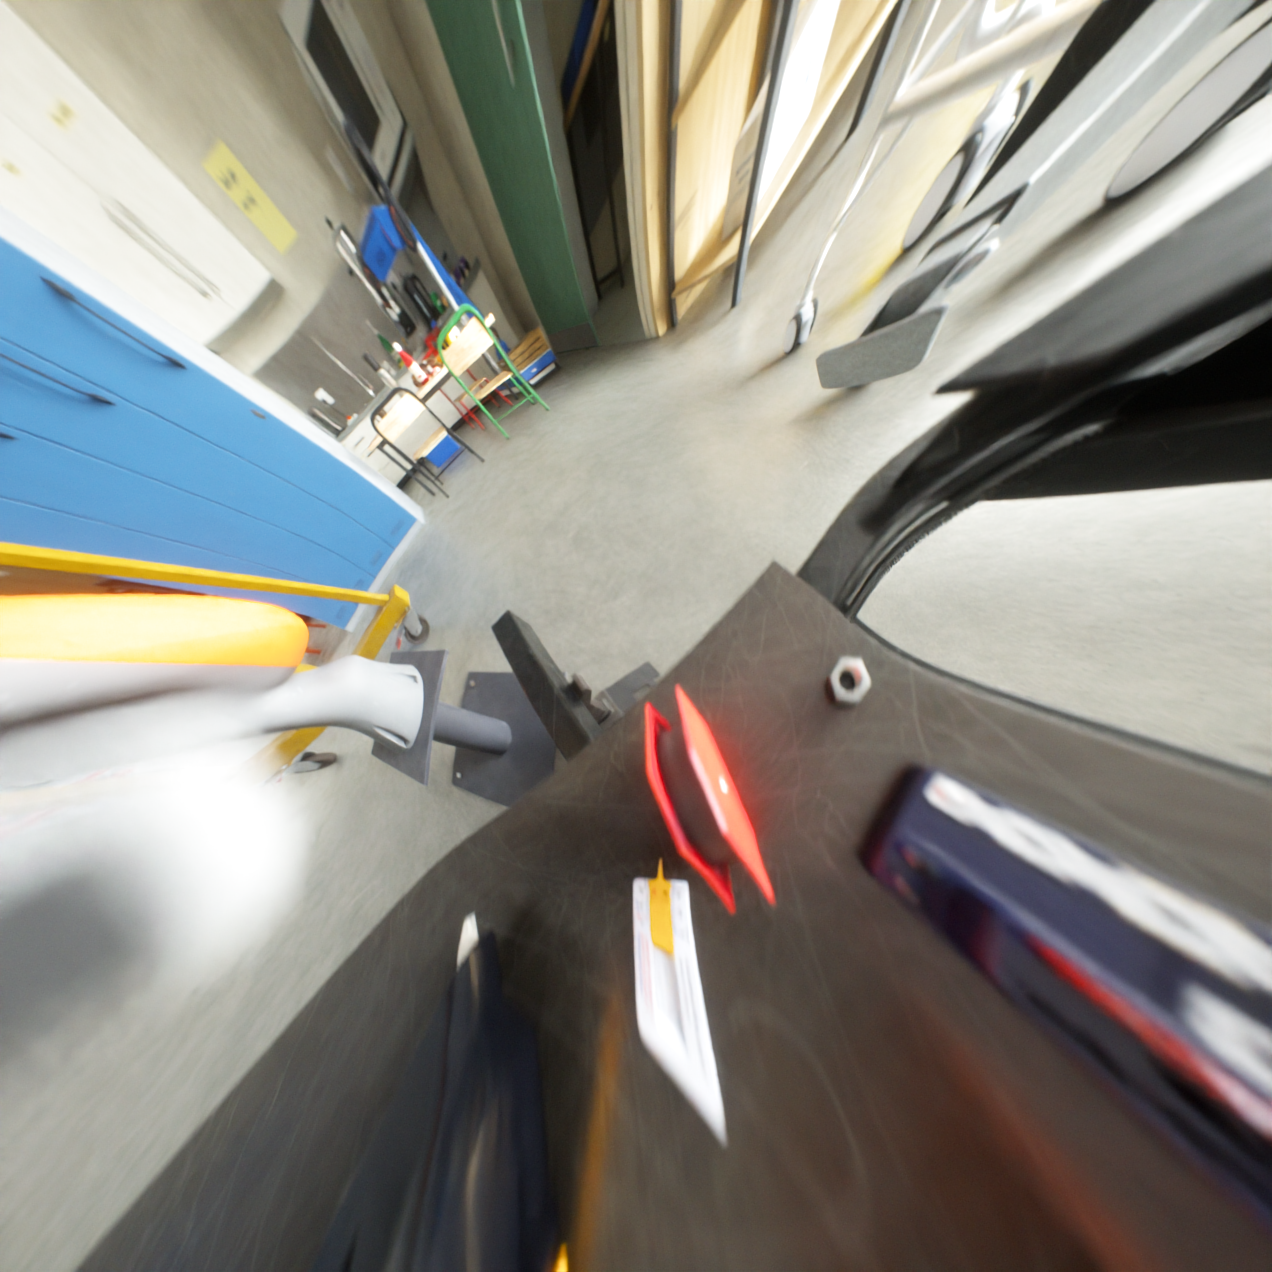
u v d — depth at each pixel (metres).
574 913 0.195
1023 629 0.536
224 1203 0.244
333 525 1.708
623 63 1.559
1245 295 0.201
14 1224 1.077
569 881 0.208
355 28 2.394
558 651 1.062
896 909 0.139
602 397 1.814
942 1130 0.129
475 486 1.994
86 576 3.205
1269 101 0.822
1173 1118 0.118
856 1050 0.136
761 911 0.153
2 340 1.249
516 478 1.733
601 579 1.106
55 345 1.260
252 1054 0.949
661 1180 0.151
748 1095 0.144
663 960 0.163
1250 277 0.165
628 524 1.159
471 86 2.233
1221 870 0.131
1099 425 0.294
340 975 0.268
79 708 0.357
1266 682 0.479
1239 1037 0.119
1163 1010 0.121
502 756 0.974
